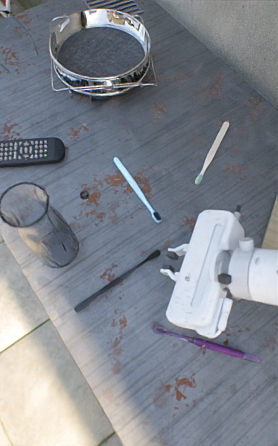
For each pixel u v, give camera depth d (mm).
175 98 725
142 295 541
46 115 695
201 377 492
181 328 521
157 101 720
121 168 631
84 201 608
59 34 725
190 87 740
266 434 463
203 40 850
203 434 461
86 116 697
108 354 502
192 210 610
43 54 772
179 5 854
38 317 1260
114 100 718
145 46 739
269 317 532
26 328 1242
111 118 697
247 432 464
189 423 466
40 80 737
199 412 473
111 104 713
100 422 1120
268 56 708
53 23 819
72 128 683
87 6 844
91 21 757
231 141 680
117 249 574
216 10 759
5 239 576
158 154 661
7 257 1357
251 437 461
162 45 796
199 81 749
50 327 1246
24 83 732
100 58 724
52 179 630
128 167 646
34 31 805
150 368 495
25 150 633
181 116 704
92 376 489
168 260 568
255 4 665
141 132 683
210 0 758
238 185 635
